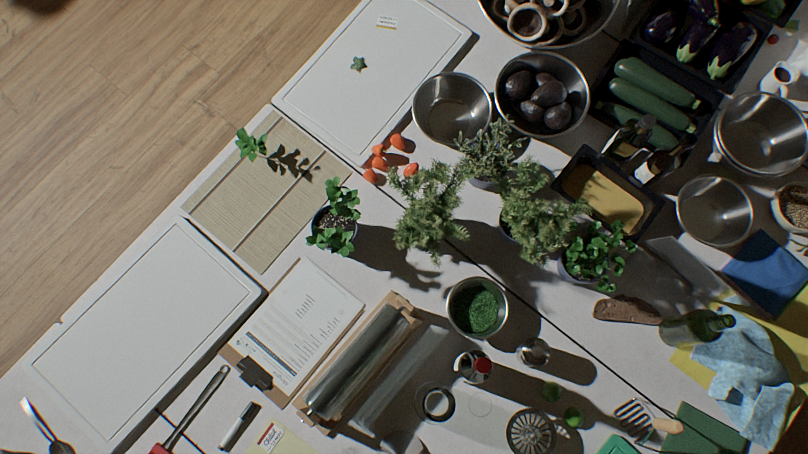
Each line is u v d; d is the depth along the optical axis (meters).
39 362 1.520
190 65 2.574
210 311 1.557
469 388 1.534
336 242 1.443
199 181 1.667
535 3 1.690
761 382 1.513
